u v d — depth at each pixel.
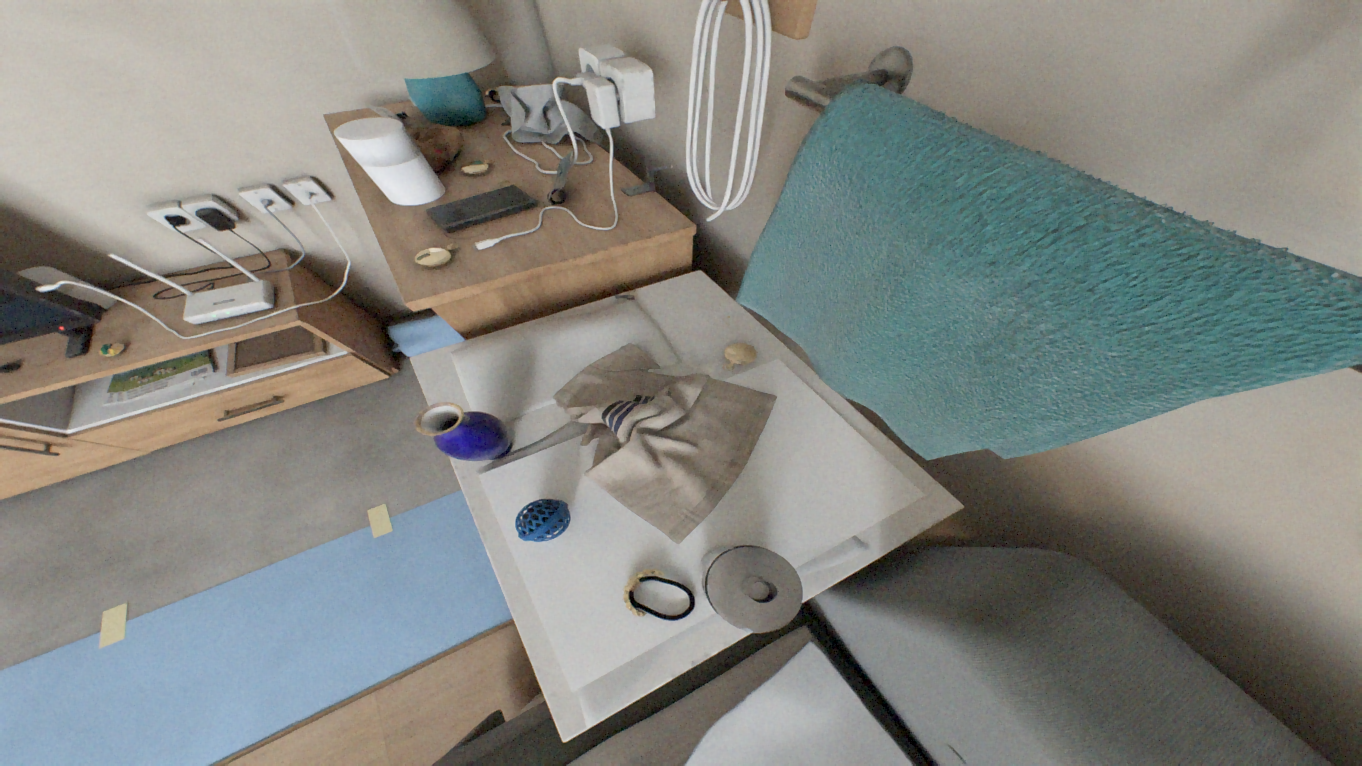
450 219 0.610
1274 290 0.139
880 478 0.475
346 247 1.253
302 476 1.200
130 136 0.851
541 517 0.394
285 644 0.955
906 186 0.217
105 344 0.925
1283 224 0.249
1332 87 0.212
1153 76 0.259
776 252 0.350
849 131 0.230
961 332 0.242
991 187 0.189
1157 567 0.442
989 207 0.190
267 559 1.065
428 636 0.968
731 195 0.718
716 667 0.611
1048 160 0.179
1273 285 0.139
